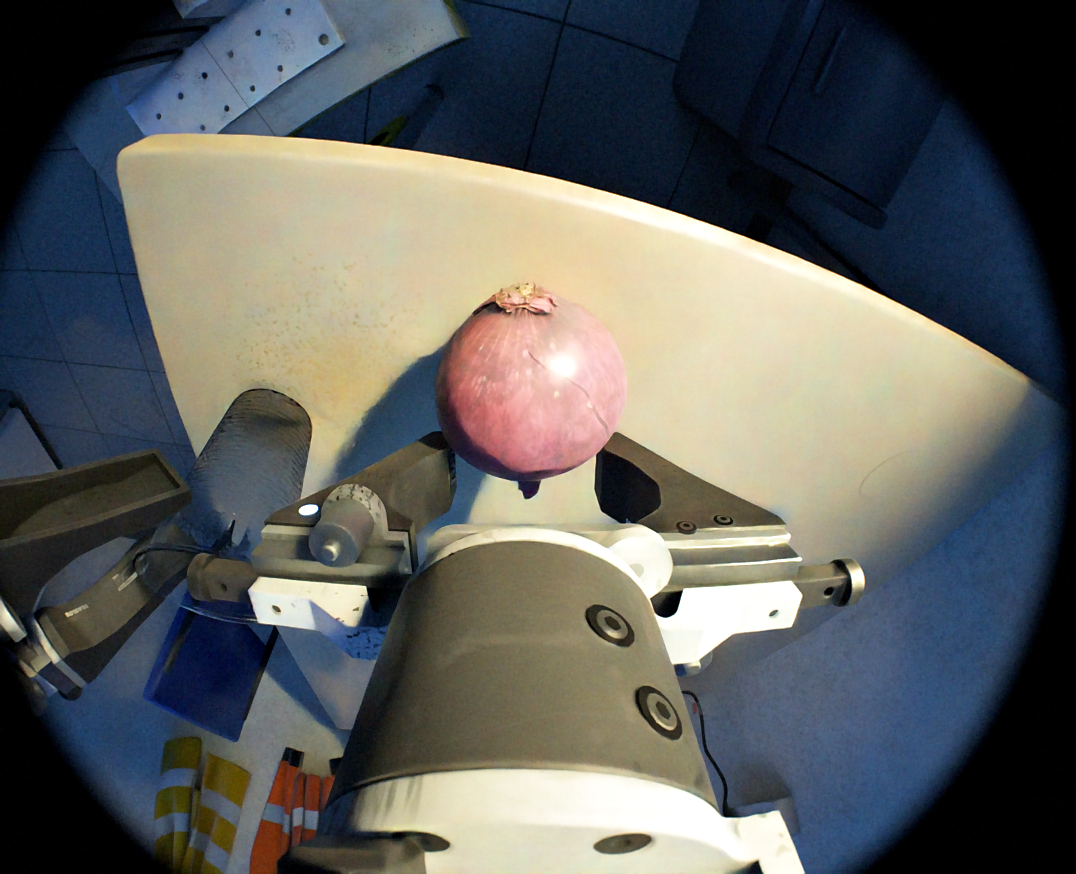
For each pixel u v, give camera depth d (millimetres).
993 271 383
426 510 166
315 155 140
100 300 872
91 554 1417
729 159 779
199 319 181
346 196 152
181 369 199
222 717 744
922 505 356
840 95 343
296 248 164
